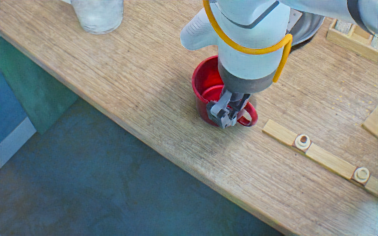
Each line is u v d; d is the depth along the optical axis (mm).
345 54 826
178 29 867
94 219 1480
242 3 410
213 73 764
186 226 1466
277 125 736
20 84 1437
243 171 700
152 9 896
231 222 1472
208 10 480
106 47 845
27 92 1485
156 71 813
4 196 1521
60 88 1637
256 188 682
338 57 823
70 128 1689
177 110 767
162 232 1454
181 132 742
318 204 663
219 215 1487
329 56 825
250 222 1470
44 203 1511
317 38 849
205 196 1530
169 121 755
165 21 879
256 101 774
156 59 828
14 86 1415
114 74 810
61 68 818
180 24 874
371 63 813
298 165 703
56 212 1492
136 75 808
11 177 1566
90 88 793
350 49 827
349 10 249
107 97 782
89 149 1638
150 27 871
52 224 1465
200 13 585
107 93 787
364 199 663
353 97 773
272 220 654
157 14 889
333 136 731
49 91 1588
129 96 783
